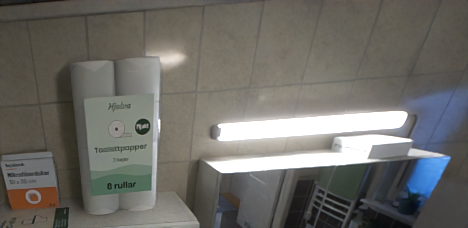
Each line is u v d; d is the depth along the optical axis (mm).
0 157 862
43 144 844
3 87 768
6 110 796
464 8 700
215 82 771
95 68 613
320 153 817
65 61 740
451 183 867
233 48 732
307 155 808
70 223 755
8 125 816
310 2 688
